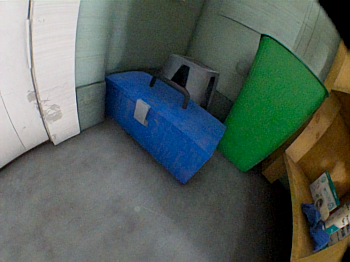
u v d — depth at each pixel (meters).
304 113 0.171
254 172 0.447
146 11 0.271
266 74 0.219
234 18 0.316
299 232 0.110
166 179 0.320
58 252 0.146
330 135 0.175
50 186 0.219
